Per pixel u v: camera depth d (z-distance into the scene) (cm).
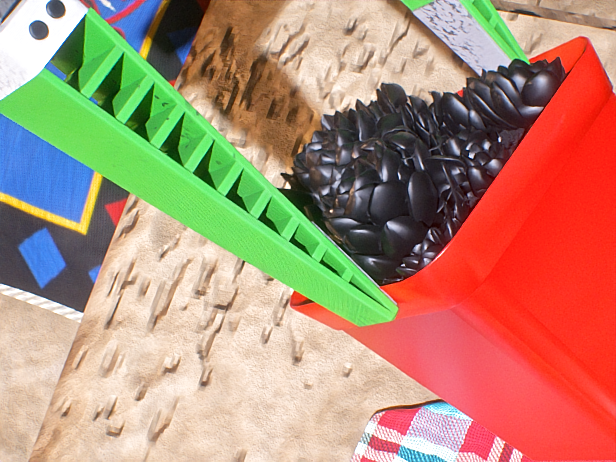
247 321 53.2
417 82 57.7
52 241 70.7
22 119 31.6
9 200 71.0
